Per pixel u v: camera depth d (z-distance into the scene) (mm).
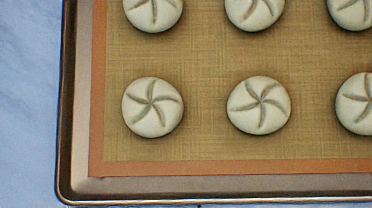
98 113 582
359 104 543
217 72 594
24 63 601
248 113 542
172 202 545
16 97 592
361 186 567
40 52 604
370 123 543
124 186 566
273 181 568
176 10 576
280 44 602
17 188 568
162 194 563
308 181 568
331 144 575
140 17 570
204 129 578
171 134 577
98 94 587
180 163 570
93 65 595
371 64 597
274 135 577
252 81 553
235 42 602
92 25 609
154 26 575
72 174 569
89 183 566
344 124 556
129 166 569
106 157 571
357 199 547
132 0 572
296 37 604
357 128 549
